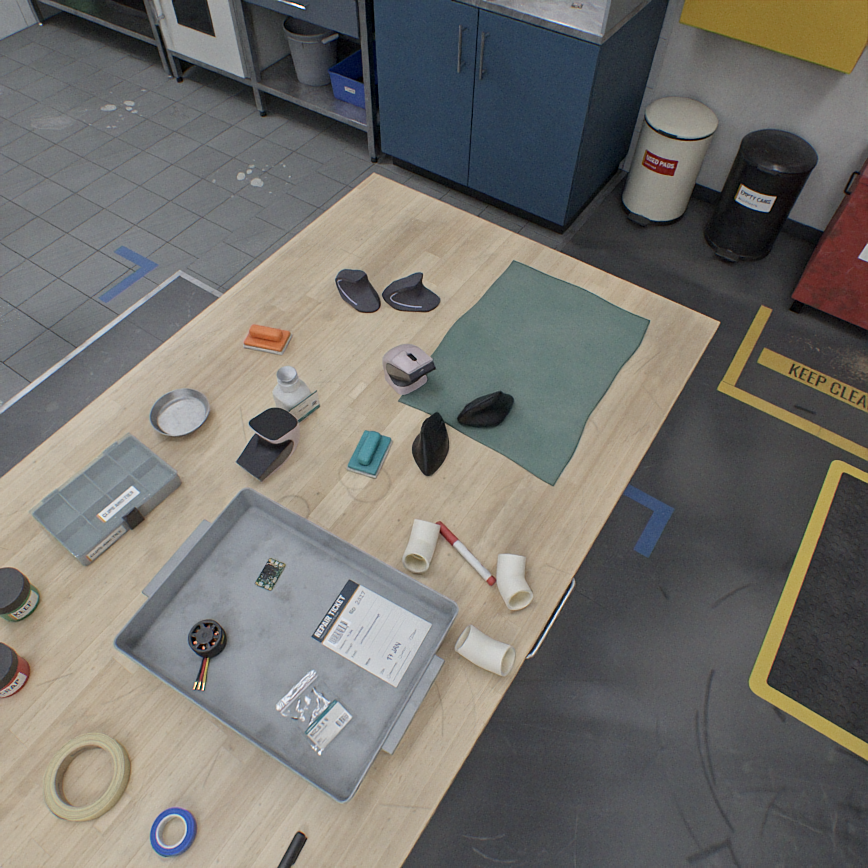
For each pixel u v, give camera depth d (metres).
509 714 1.733
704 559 1.994
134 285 2.634
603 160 2.776
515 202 2.794
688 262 2.765
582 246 2.811
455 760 0.891
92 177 3.044
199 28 3.132
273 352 1.297
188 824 0.825
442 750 0.898
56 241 2.783
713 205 2.993
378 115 3.046
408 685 0.943
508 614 1.009
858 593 1.934
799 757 1.679
